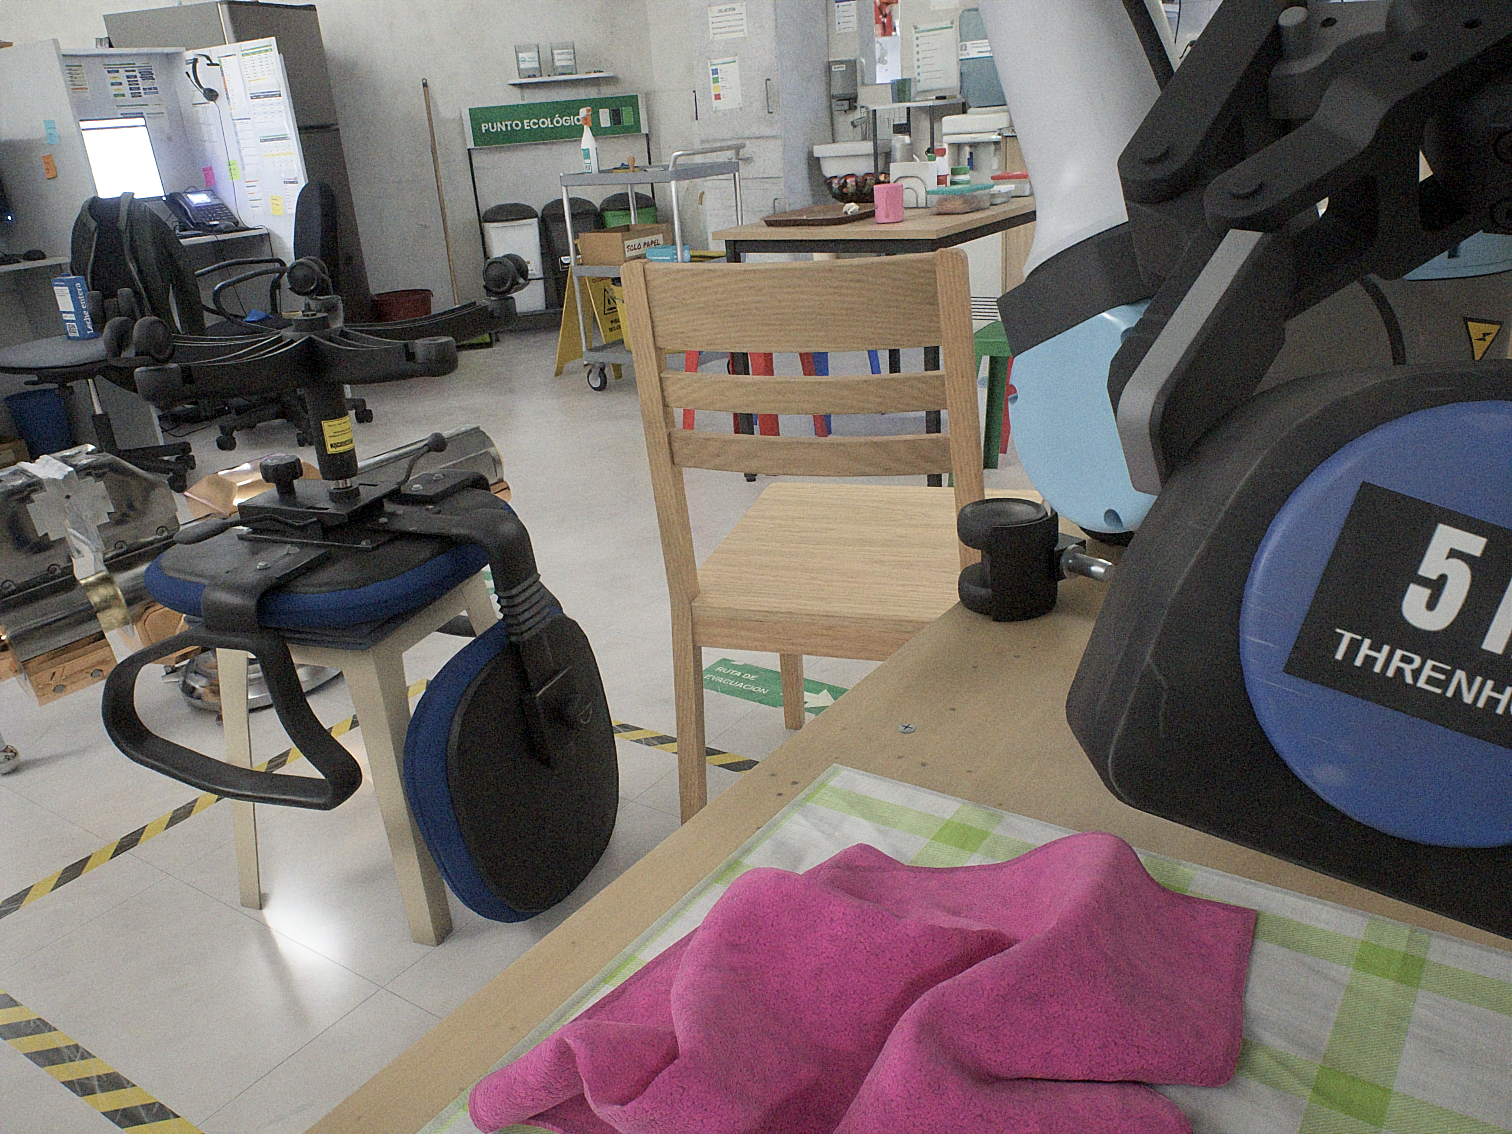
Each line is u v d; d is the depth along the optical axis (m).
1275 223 0.181
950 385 1.354
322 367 1.549
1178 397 0.168
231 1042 1.536
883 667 0.602
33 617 2.175
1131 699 0.147
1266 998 0.368
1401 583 0.138
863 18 5.552
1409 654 0.139
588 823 1.776
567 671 1.688
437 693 1.546
